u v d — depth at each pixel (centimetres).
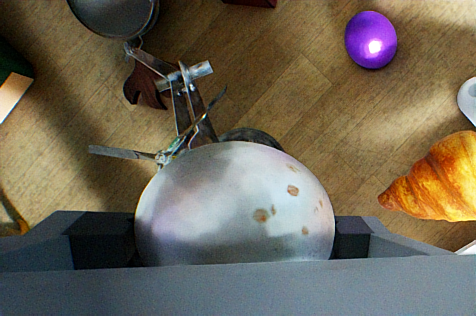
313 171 32.0
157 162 24.0
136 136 33.8
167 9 33.4
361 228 9.8
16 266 6.0
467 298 5.4
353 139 31.6
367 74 31.5
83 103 34.3
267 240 7.2
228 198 6.9
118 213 8.0
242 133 32.3
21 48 35.0
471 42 30.5
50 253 6.5
